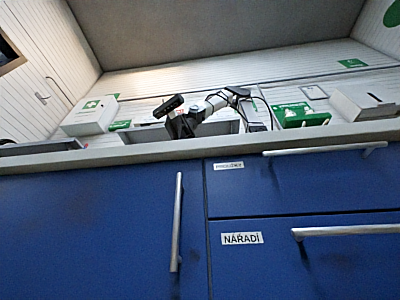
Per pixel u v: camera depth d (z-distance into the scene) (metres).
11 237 0.352
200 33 2.199
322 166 0.365
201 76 2.038
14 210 0.396
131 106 1.785
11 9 1.370
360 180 0.334
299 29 2.171
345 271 0.246
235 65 2.117
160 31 2.181
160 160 0.442
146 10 2.023
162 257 0.290
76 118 1.496
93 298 0.265
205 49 2.340
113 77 2.390
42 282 0.289
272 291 0.242
